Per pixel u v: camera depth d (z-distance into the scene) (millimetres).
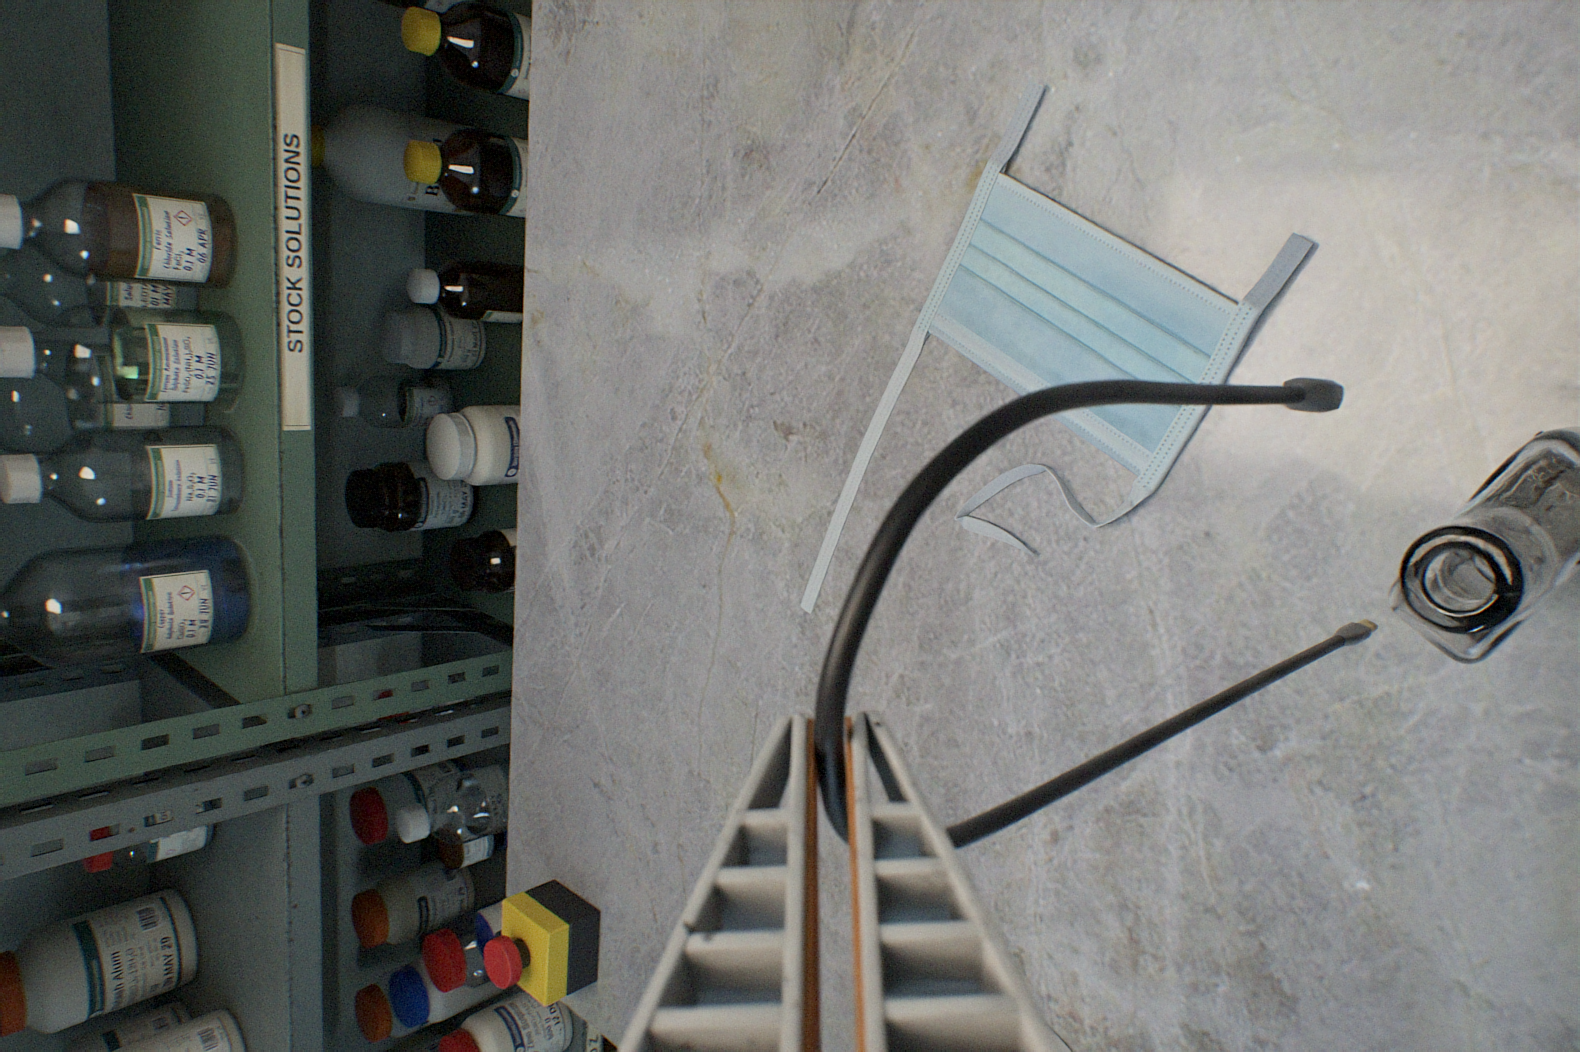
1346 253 471
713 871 137
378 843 1469
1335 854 497
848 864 707
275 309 865
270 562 916
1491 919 456
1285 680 505
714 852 140
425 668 1022
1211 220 509
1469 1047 466
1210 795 535
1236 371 508
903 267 633
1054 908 603
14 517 1092
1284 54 481
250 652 966
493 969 880
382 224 1315
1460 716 457
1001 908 627
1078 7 544
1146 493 536
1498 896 454
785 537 719
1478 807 456
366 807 1304
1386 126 456
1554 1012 444
